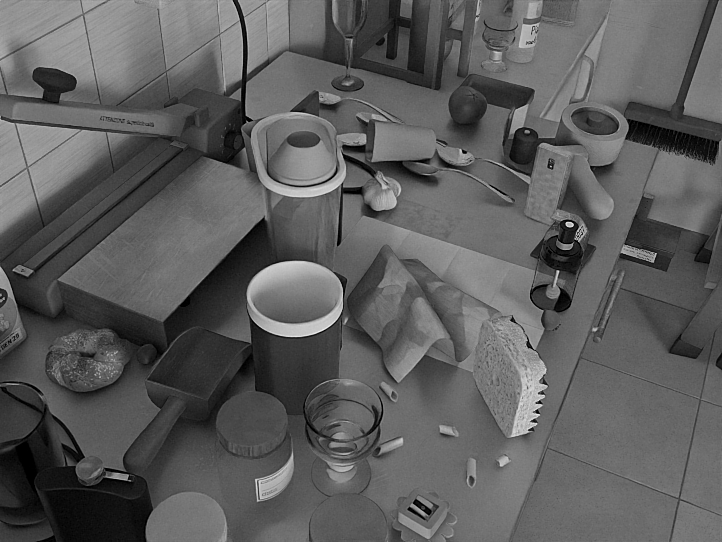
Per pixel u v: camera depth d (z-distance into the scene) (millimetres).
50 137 1078
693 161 2399
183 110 1157
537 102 1760
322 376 871
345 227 1151
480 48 1944
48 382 920
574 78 2271
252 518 800
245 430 749
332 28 1754
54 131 1081
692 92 2282
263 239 1124
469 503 822
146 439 820
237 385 927
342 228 1149
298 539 785
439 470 850
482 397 925
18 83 998
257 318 820
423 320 923
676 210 2516
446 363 964
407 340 931
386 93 1442
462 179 1251
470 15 1736
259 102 1402
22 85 1005
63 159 1114
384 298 974
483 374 910
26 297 985
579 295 1062
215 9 1332
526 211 1180
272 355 840
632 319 2334
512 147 1254
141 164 1151
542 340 998
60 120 919
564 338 1002
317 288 886
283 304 904
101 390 914
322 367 861
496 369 872
